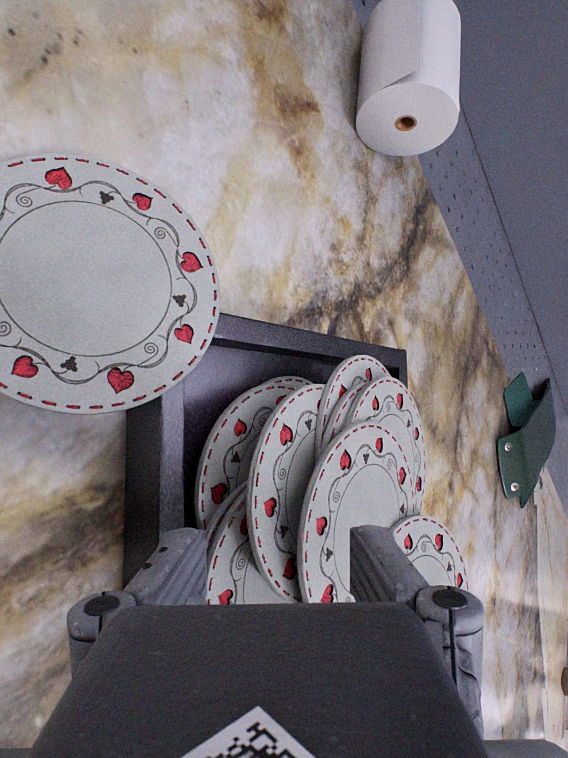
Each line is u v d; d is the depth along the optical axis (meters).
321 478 0.193
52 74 0.187
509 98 0.507
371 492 0.222
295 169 0.299
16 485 0.169
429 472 0.411
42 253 0.165
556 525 0.721
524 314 0.667
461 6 0.466
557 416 0.773
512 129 0.529
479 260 0.544
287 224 0.290
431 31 0.313
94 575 0.187
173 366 0.177
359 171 0.357
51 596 0.175
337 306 0.324
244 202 0.263
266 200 0.277
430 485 0.411
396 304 0.386
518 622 0.563
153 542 0.179
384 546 0.135
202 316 0.186
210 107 0.249
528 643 0.586
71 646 0.103
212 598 0.187
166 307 0.180
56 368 0.158
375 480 0.225
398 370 0.322
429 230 0.444
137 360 0.171
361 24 0.377
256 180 0.272
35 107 0.182
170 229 0.188
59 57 0.190
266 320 0.271
